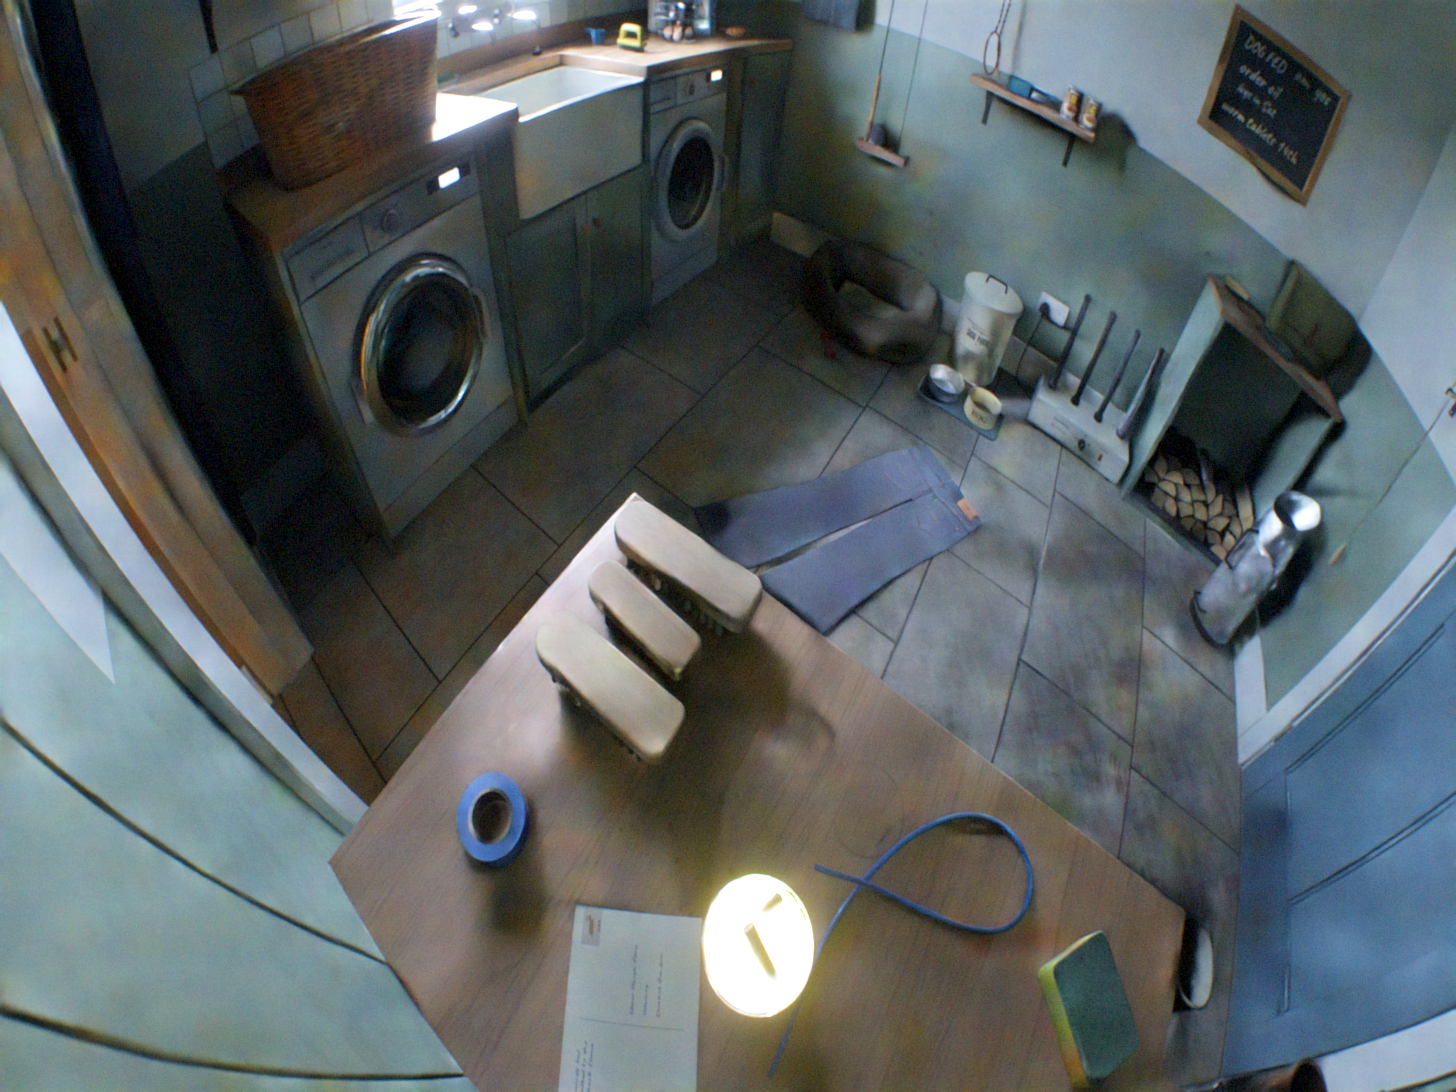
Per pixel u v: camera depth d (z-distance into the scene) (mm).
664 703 451
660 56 1652
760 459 1898
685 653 478
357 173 981
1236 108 1212
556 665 459
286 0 910
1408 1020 417
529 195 1430
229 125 937
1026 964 385
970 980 380
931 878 425
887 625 1579
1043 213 1951
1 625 89
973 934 400
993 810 460
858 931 400
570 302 1789
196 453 954
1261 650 1473
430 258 1264
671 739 436
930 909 411
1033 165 1871
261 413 1402
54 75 349
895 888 420
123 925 98
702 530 1691
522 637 513
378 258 1146
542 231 1531
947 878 425
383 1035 246
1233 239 1457
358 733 1236
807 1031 358
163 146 793
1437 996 370
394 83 996
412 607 1457
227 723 345
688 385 2086
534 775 444
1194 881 1180
